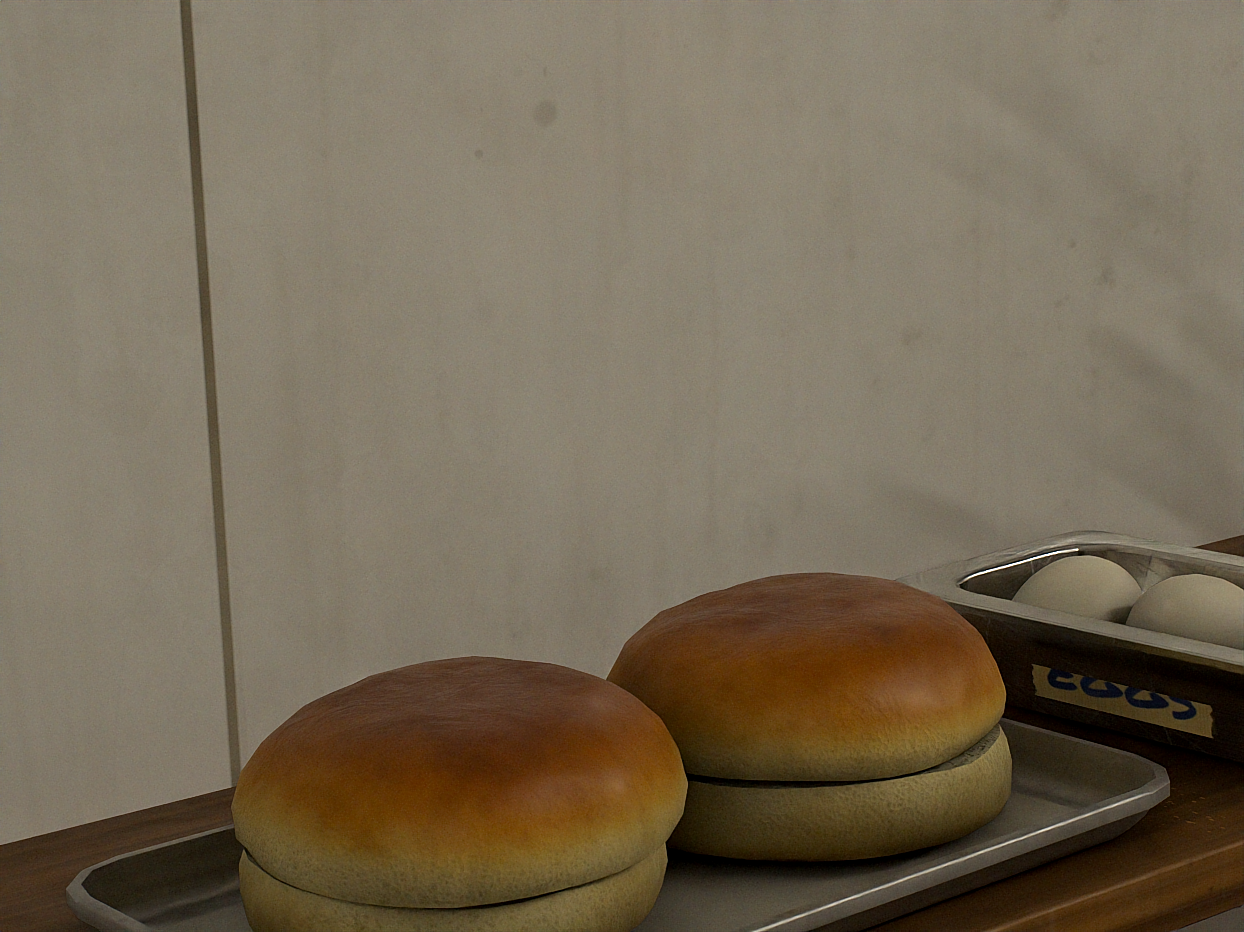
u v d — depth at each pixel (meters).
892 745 0.706
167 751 0.804
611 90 0.872
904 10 0.946
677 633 0.739
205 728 0.811
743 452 0.928
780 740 0.702
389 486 0.840
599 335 0.883
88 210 0.764
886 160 0.950
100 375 0.773
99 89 0.761
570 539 0.887
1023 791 0.786
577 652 0.895
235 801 0.671
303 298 0.811
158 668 0.798
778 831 0.713
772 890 0.711
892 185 0.954
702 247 0.904
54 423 0.767
